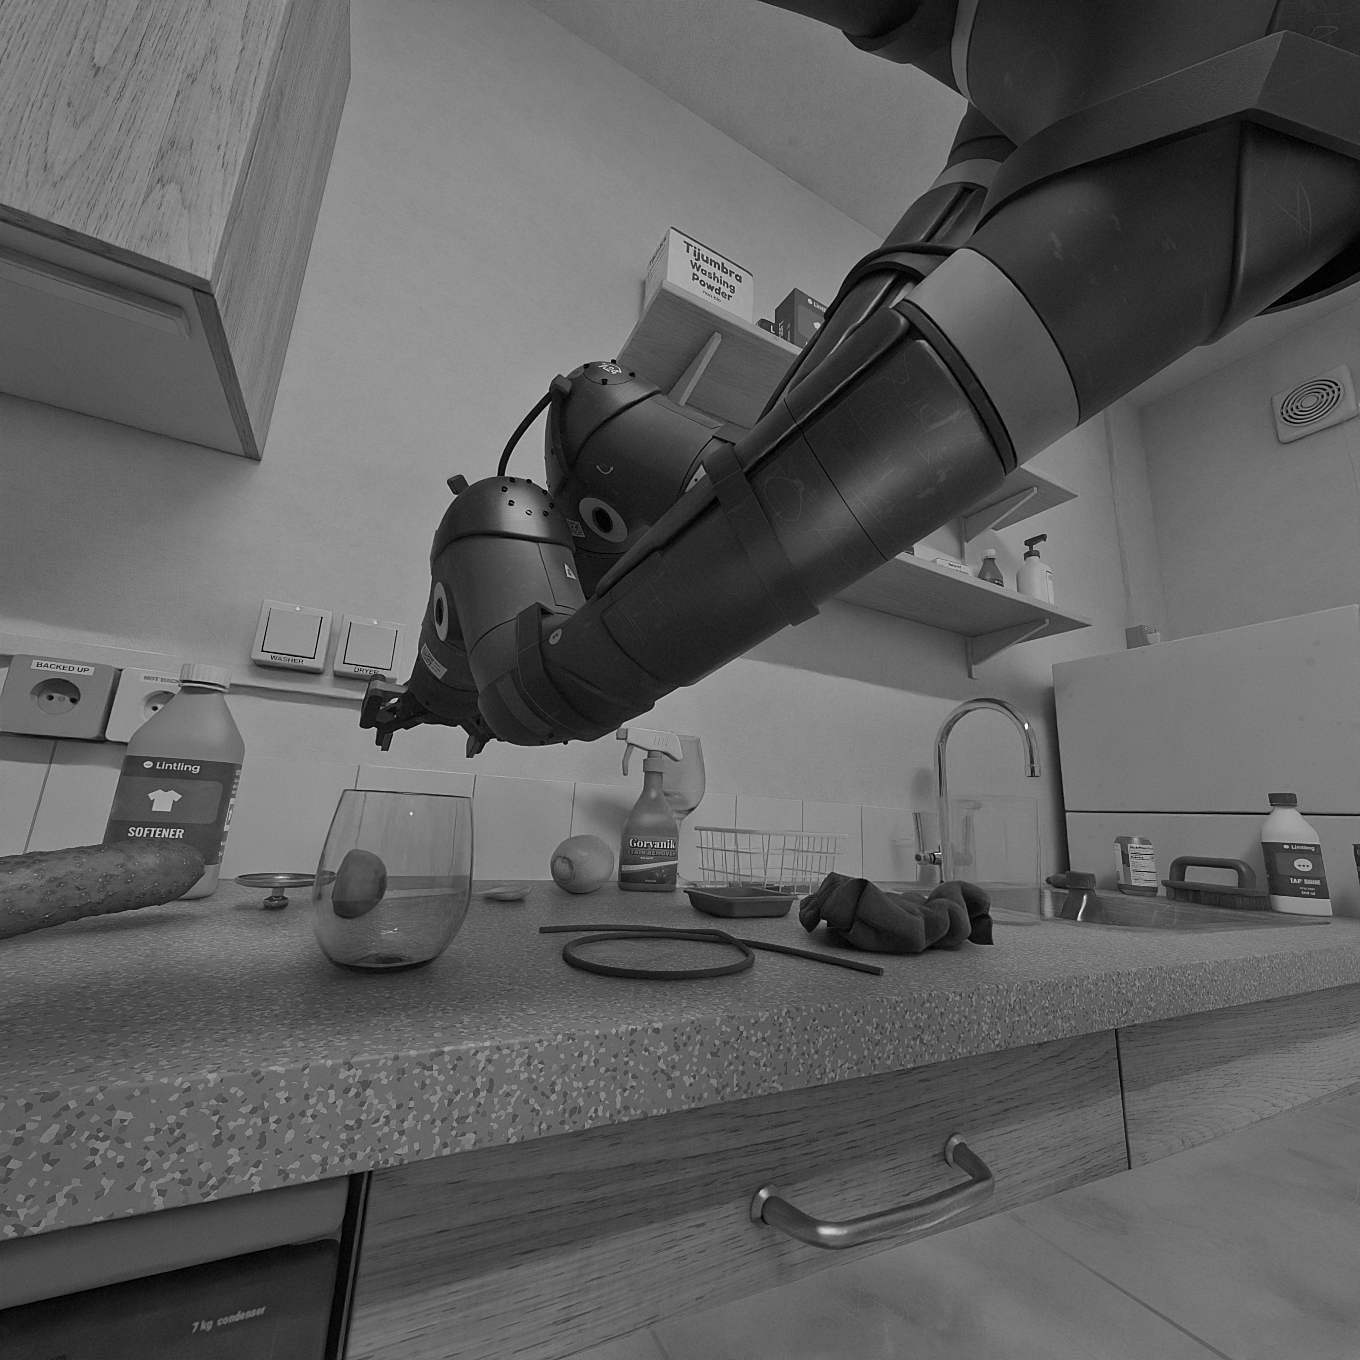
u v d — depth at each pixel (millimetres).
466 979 341
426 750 845
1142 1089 516
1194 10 185
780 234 1394
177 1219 226
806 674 1199
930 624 1373
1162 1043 541
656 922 567
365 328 907
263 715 762
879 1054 343
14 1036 230
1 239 500
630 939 480
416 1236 259
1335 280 221
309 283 880
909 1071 401
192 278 529
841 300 446
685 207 1266
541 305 1059
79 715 646
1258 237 189
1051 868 1460
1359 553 1603
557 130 1142
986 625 1360
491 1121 245
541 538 392
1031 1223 137
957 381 225
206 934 416
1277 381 1813
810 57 1220
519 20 1145
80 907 385
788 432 254
